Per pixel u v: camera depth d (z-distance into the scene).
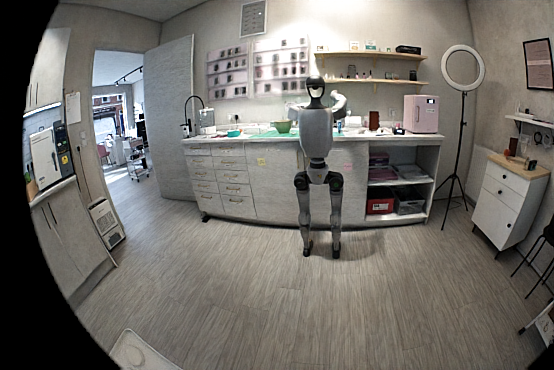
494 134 1.396
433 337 0.499
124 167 2.937
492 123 1.420
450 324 0.539
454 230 1.381
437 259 1.102
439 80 1.660
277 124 1.491
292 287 0.998
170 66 1.570
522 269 0.619
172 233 1.329
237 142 1.434
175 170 1.873
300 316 0.775
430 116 1.369
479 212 1.188
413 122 1.398
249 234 1.528
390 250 1.305
